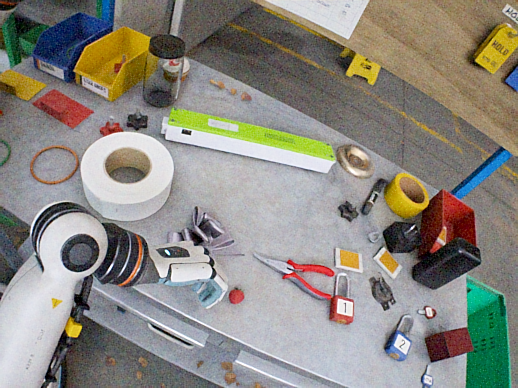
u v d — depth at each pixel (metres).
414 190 0.782
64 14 1.503
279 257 0.584
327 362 0.499
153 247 0.387
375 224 0.708
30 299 0.248
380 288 0.604
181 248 0.408
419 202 0.762
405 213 0.738
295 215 0.649
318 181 0.724
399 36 0.616
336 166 0.773
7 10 0.432
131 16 1.512
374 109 2.611
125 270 0.315
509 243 2.254
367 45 0.656
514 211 2.563
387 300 0.594
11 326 0.242
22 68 0.636
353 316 0.540
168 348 0.970
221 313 0.493
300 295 0.554
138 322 0.984
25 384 0.249
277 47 2.686
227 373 0.979
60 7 1.475
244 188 0.646
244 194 0.638
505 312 1.035
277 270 0.562
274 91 2.274
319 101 2.390
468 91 0.639
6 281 1.058
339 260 0.613
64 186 0.521
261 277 0.550
